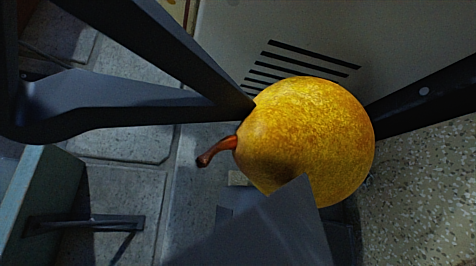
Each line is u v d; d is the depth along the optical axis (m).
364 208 0.231
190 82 0.064
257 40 0.196
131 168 0.413
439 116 0.279
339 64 0.221
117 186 0.394
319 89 0.094
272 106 0.084
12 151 0.363
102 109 0.059
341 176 0.087
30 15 0.441
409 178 0.193
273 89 0.103
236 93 0.077
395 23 0.171
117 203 0.385
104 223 0.325
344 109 0.089
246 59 0.221
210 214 0.429
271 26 0.180
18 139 0.055
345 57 0.211
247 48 0.206
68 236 0.348
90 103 0.057
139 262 0.366
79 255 0.345
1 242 0.215
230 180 0.445
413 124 0.307
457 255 0.155
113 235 0.367
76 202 0.367
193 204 0.425
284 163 0.071
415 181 0.188
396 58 0.209
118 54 0.482
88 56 0.461
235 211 0.261
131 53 0.492
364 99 0.286
